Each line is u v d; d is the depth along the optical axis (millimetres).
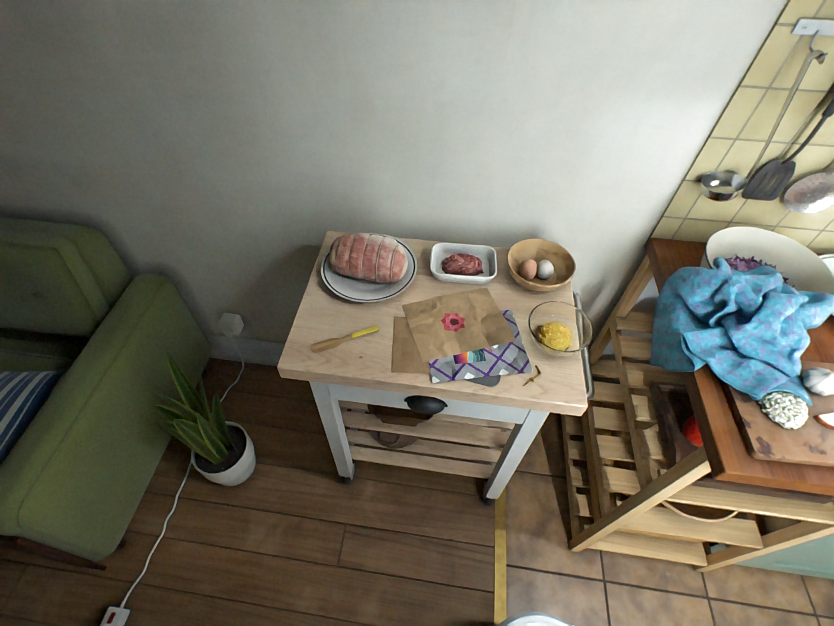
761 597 1446
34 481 1112
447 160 1097
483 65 915
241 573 1492
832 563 1251
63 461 1171
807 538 1096
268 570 1497
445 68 930
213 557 1522
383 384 962
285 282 1561
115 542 1409
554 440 1780
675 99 913
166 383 1575
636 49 853
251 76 1004
